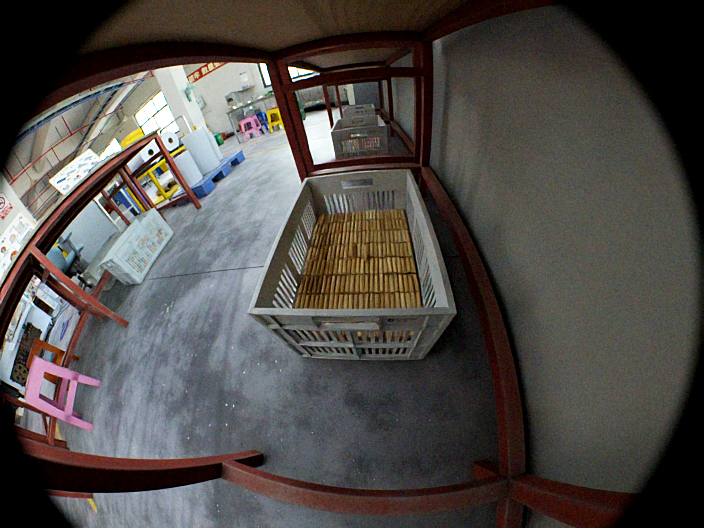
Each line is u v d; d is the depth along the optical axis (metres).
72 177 0.451
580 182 0.148
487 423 0.378
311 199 0.668
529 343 0.312
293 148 0.771
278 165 1.596
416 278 0.506
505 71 0.193
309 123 2.895
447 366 0.492
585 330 0.168
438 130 0.689
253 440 0.442
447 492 0.205
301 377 0.540
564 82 0.087
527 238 0.314
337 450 0.413
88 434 0.369
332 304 0.503
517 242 0.351
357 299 0.499
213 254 0.958
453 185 0.676
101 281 0.875
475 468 0.303
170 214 1.609
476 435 0.369
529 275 0.318
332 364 0.551
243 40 0.230
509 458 0.207
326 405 0.486
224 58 0.241
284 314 0.328
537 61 0.106
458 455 0.351
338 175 0.605
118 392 0.538
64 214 0.473
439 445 0.378
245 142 3.061
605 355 0.122
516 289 0.368
